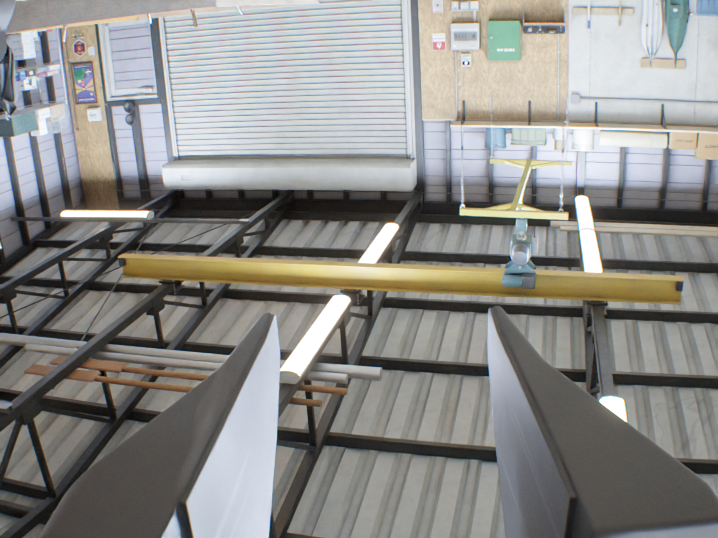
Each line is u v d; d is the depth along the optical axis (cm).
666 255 747.5
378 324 668.4
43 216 926.5
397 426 536.6
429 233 835.5
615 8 734.2
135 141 949.4
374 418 549.6
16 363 656.8
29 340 542.1
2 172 842.5
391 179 840.5
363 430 536.0
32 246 894.6
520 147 831.7
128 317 554.4
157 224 940.6
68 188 963.3
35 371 488.0
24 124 806.4
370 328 636.5
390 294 716.4
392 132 852.0
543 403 12.1
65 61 931.4
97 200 998.8
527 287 529.6
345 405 565.0
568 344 610.4
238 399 13.0
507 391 14.0
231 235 742.9
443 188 874.8
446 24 791.9
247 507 13.4
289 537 433.1
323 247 827.3
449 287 561.8
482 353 611.4
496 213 446.4
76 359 488.7
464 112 823.6
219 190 939.7
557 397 12.2
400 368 597.8
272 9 832.8
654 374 543.1
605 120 784.3
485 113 818.3
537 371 13.1
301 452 529.5
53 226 938.1
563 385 12.6
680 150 781.9
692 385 535.7
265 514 14.8
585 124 780.3
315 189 869.8
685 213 796.7
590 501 9.5
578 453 10.6
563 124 783.5
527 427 12.3
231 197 953.9
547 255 774.1
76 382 621.5
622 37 745.6
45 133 846.5
